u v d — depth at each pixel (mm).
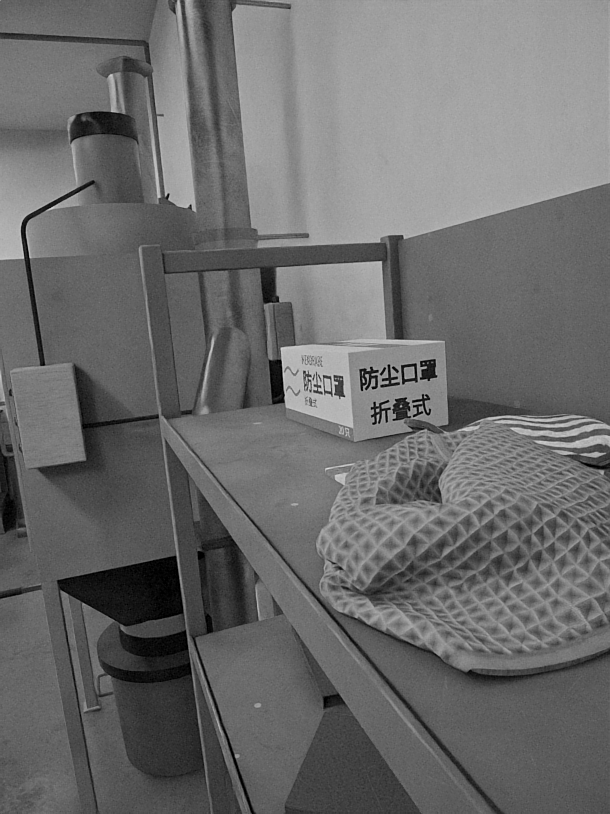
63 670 1572
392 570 267
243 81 1714
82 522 1542
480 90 758
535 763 179
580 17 598
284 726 710
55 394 1402
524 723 197
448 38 804
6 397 1475
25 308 1433
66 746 2059
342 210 1198
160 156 3076
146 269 835
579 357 635
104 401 1524
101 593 1660
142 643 1854
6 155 4529
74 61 3453
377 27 974
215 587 1216
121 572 1623
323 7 1154
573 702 205
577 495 299
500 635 239
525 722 197
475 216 803
